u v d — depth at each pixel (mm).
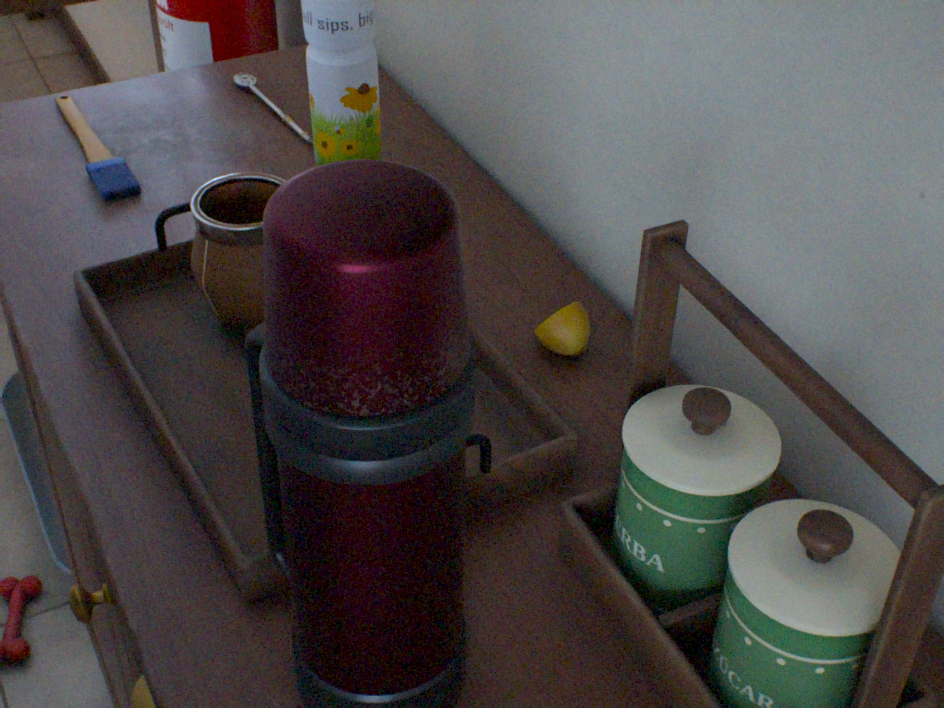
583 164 1075
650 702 758
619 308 1086
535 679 770
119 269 1043
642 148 984
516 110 1160
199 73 1374
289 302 557
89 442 924
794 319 868
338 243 540
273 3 1600
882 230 766
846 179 783
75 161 1228
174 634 792
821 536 656
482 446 841
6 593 1879
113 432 933
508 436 928
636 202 1014
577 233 1118
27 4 1916
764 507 708
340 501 615
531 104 1130
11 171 1212
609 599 791
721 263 929
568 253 1144
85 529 1186
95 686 1782
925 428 780
